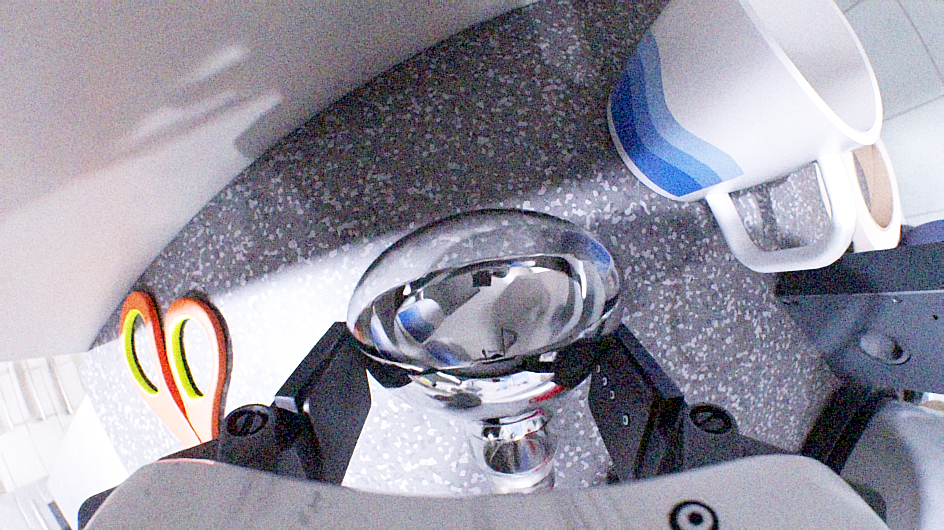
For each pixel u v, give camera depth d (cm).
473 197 14.1
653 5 16.8
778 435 15.8
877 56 14.9
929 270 7.2
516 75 14.9
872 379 13.6
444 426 13.2
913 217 18.8
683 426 5.9
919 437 9.5
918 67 11.8
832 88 9.0
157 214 9.9
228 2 5.8
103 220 7.2
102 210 6.9
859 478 11.5
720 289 15.7
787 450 5.3
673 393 6.6
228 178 12.3
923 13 8.6
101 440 19.2
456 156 14.2
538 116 14.9
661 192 14.8
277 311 12.5
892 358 11.2
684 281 15.3
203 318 11.2
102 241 7.7
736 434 5.5
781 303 16.1
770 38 5.8
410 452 12.9
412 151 13.9
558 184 14.7
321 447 6.3
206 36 6.2
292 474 5.4
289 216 12.9
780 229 16.7
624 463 7.6
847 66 8.0
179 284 11.7
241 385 11.9
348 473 12.4
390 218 13.5
